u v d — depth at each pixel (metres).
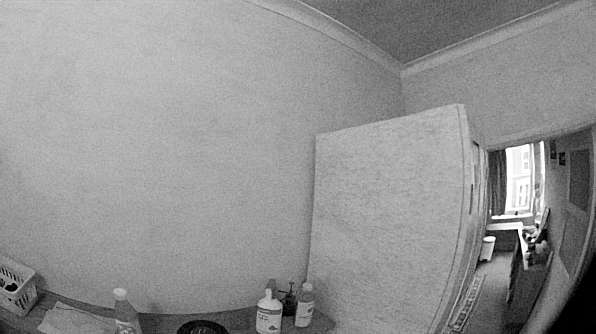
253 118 0.758
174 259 0.510
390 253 0.426
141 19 0.609
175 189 0.575
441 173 0.368
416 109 1.314
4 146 0.254
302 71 0.925
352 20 1.015
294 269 0.701
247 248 0.638
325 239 0.668
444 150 0.374
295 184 0.788
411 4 0.786
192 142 0.634
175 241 0.531
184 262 0.523
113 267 0.397
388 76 1.359
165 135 0.595
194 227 0.573
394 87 1.375
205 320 0.437
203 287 0.522
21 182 0.281
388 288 0.379
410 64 1.344
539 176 1.280
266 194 0.720
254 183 0.708
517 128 0.573
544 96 0.386
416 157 0.443
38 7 0.356
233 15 0.807
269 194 0.726
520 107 0.560
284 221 0.731
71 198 0.389
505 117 0.661
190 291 0.496
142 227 0.491
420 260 0.339
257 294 0.602
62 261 0.295
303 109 0.881
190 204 0.586
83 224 0.389
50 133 0.387
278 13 0.931
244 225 0.655
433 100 1.185
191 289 0.501
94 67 0.502
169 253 0.509
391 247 0.431
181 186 0.586
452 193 0.328
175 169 0.589
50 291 0.202
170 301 0.449
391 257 0.418
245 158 0.712
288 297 0.554
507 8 0.473
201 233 0.579
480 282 1.062
